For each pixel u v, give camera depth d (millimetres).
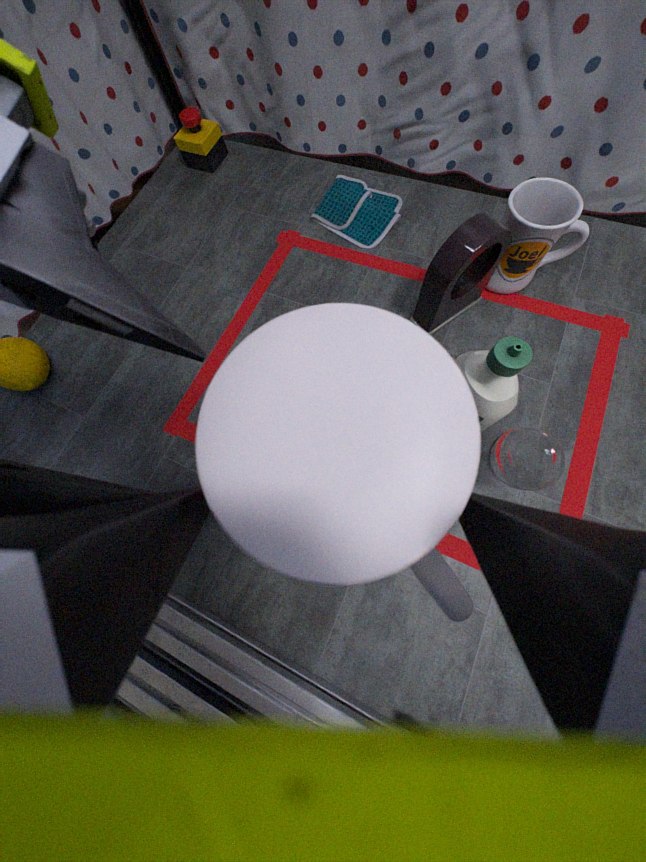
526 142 475
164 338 104
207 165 618
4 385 461
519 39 398
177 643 339
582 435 405
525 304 473
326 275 525
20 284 88
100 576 53
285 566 78
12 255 79
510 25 394
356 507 76
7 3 409
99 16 496
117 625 58
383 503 76
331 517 76
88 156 555
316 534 76
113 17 513
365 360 84
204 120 601
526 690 330
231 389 88
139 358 508
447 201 551
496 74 437
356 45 466
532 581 60
